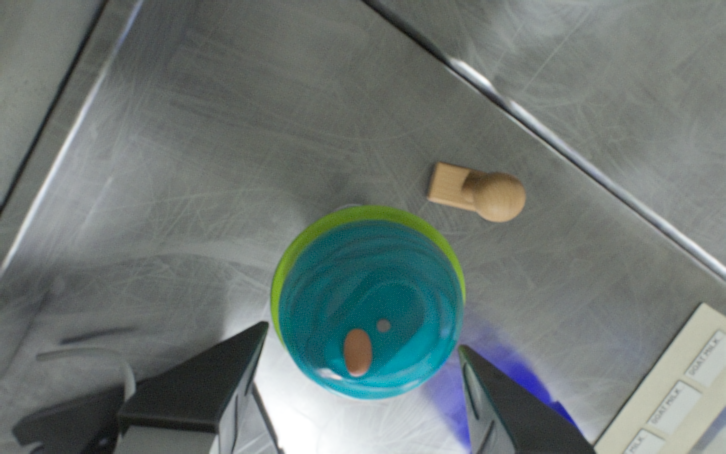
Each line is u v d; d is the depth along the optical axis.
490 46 0.263
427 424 0.340
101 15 0.190
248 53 0.255
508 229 0.306
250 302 0.295
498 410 0.122
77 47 0.193
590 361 0.345
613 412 0.362
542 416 0.122
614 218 0.315
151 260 0.278
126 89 0.222
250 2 0.248
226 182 0.272
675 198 0.306
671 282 0.336
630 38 0.273
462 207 0.281
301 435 0.327
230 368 0.121
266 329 0.152
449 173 0.273
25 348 0.282
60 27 0.177
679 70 0.282
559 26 0.265
